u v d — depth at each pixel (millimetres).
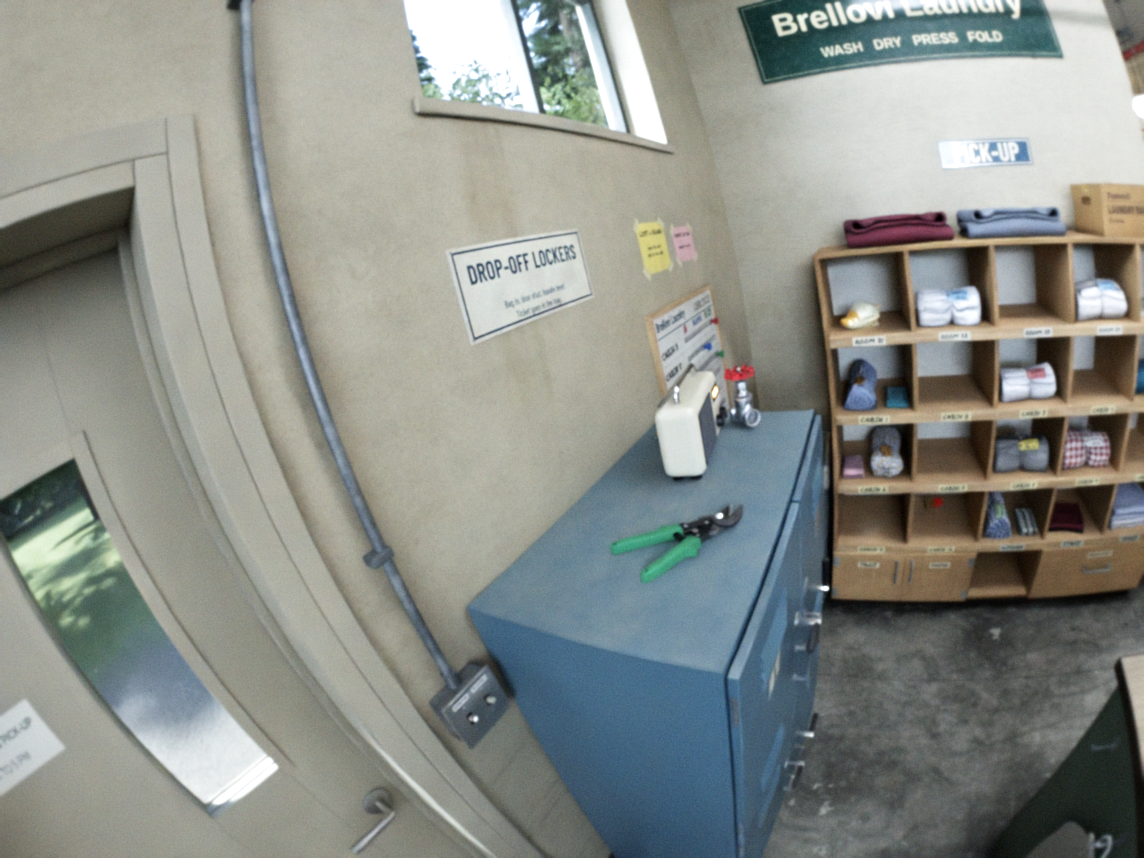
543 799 834
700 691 512
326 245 546
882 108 1520
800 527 810
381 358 624
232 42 377
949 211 1542
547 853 820
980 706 1187
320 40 489
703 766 582
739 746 526
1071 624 1240
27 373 291
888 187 1652
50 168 216
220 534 496
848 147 1673
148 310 389
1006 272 1474
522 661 694
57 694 251
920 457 1798
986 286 1333
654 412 1322
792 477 848
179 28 307
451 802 618
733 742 529
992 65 1152
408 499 652
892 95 1470
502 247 830
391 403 636
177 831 318
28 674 221
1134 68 1617
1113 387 1138
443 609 686
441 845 744
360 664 538
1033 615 1418
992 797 817
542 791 835
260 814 453
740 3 1602
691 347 1539
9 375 266
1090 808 319
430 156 689
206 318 405
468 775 675
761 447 998
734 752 537
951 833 786
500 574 799
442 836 753
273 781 495
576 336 1022
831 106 1633
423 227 684
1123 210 844
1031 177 1262
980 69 1194
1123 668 425
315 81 498
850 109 1596
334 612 519
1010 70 1112
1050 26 876
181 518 479
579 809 942
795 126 1753
